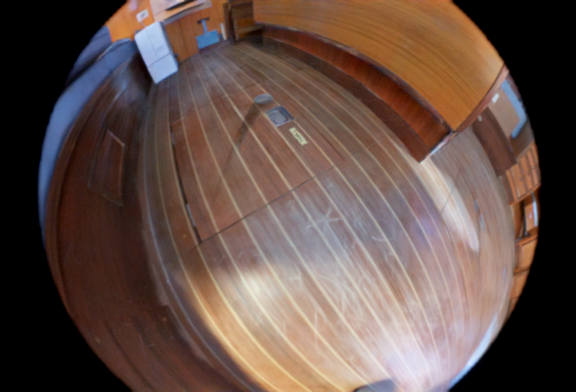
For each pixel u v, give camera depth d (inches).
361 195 13.70
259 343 8.87
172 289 9.98
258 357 8.24
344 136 16.12
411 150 15.59
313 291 10.77
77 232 2.67
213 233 12.16
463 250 11.26
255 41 29.75
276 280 11.04
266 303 10.32
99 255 4.31
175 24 15.31
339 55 16.20
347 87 19.06
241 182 13.86
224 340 8.69
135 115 15.21
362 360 7.79
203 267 11.06
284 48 23.72
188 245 11.63
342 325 9.58
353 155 15.41
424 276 10.71
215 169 14.29
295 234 12.38
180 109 18.01
